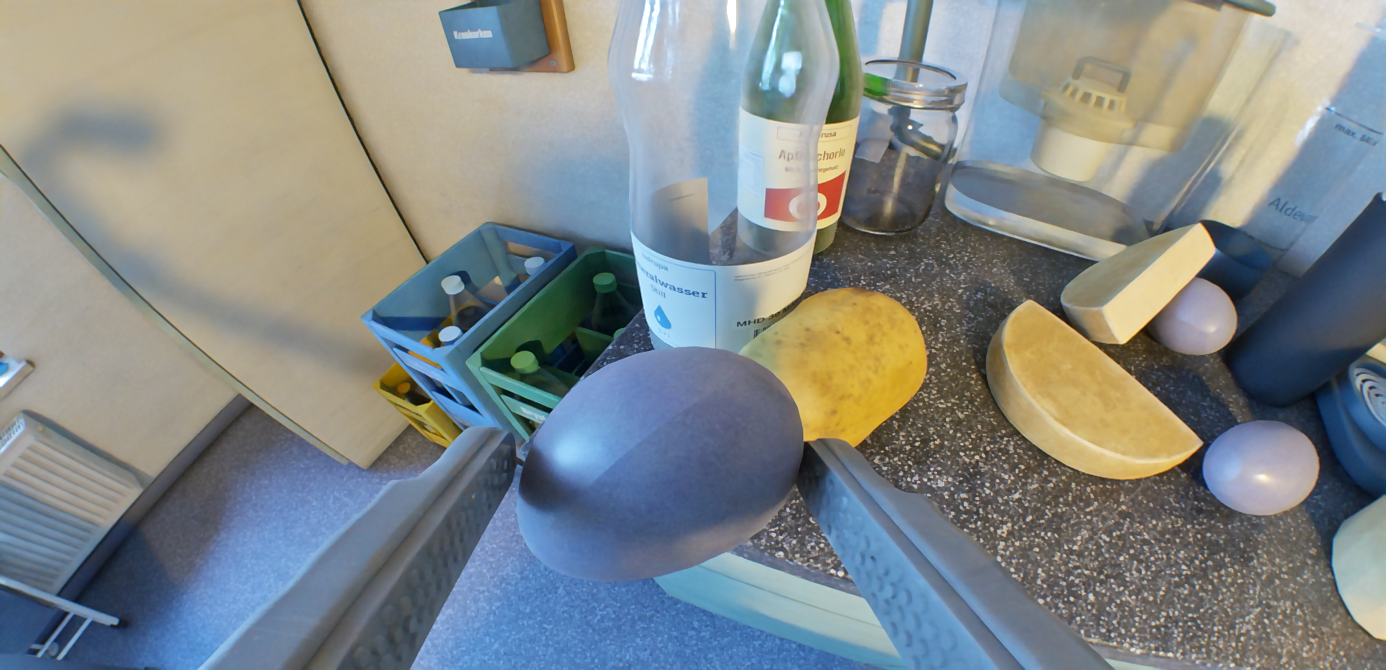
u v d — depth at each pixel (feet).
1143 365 0.858
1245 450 0.534
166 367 3.340
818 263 1.104
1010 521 0.662
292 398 2.938
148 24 1.291
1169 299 0.771
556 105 2.001
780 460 0.335
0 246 1.790
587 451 0.318
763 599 1.325
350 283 3.104
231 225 2.184
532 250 3.006
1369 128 0.501
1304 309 0.624
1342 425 0.621
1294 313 0.649
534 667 2.702
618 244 2.619
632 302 2.833
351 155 2.707
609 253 2.555
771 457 0.329
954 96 0.849
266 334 2.626
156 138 1.610
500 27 1.454
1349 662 0.354
